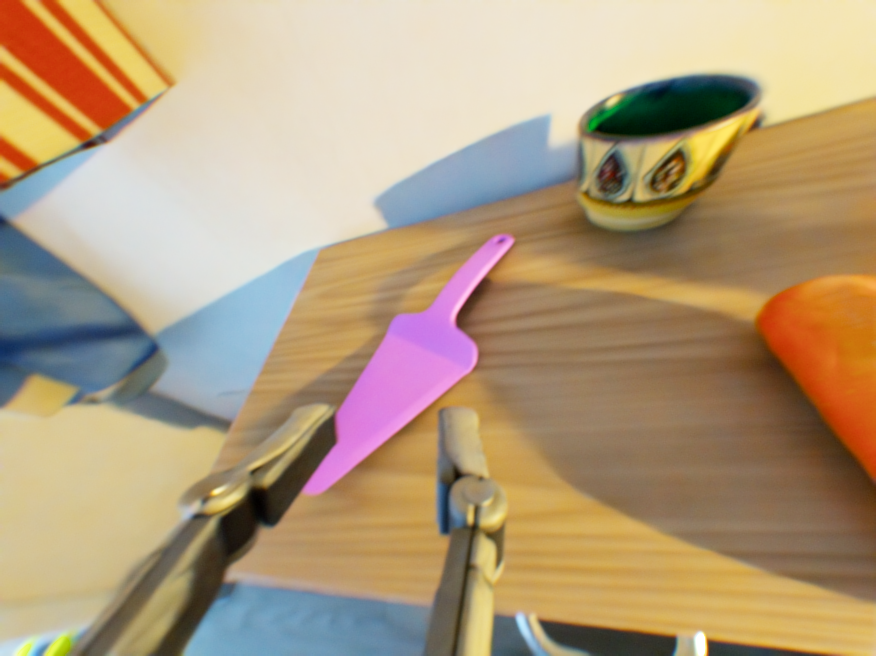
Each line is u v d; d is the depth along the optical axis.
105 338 0.434
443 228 0.276
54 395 0.399
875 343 0.090
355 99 0.230
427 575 0.117
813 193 0.171
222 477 0.059
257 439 0.189
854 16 0.184
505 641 0.661
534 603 0.103
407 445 0.154
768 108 0.224
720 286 0.154
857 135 0.187
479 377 0.165
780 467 0.104
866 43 0.193
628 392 0.136
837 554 0.089
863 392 0.089
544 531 0.114
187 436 0.859
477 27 0.195
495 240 0.231
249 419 0.202
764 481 0.103
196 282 0.415
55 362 0.388
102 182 0.296
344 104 0.233
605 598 0.098
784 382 0.119
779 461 0.105
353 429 0.157
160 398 0.808
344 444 0.152
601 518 0.111
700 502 0.105
